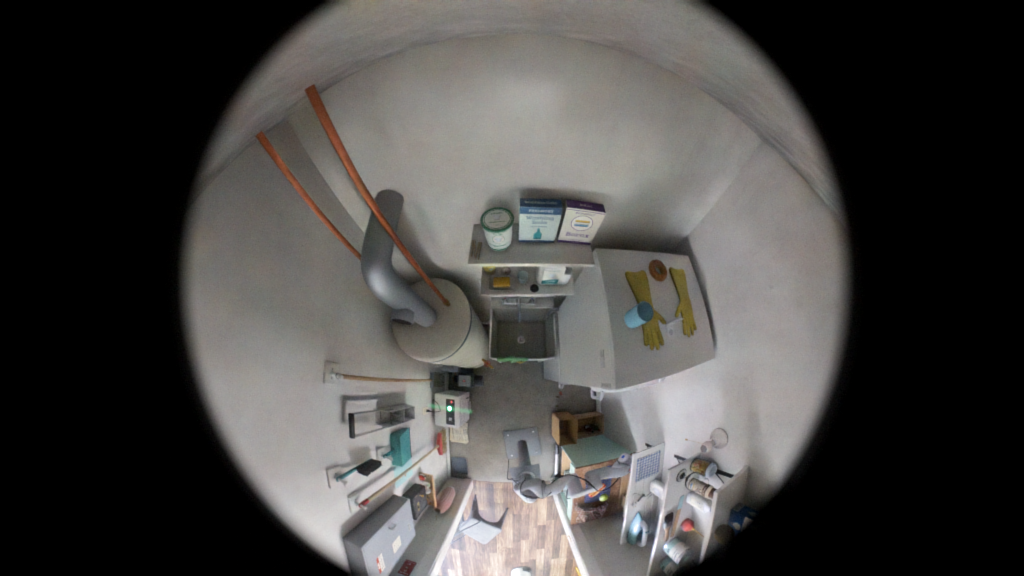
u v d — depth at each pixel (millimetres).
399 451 735
